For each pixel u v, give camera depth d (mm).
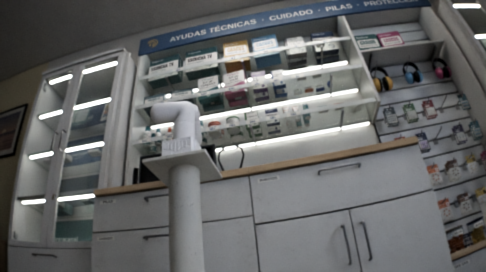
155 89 2360
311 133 1927
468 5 1872
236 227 1223
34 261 1384
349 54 2123
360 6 2099
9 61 2784
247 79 2220
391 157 1253
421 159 1222
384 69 1973
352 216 1164
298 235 1166
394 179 1204
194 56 2207
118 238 1274
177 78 2179
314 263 1102
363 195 1197
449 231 1206
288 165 1304
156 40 2263
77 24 2613
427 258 1019
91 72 2173
